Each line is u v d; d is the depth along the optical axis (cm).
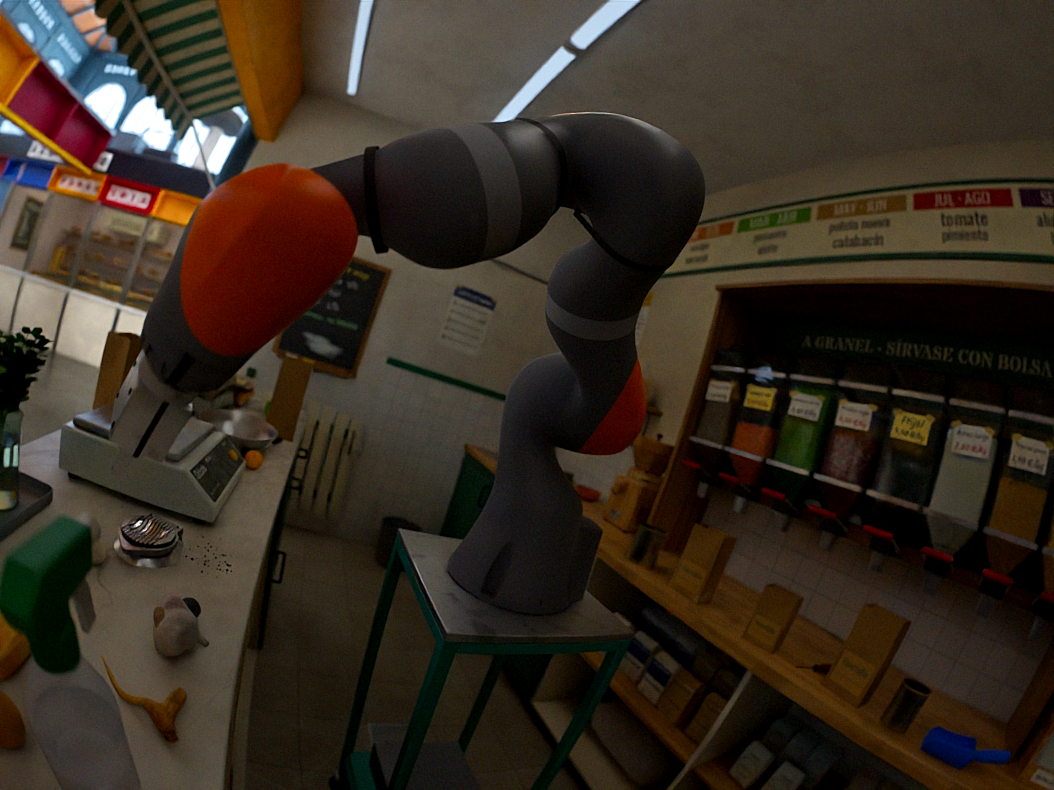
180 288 24.6
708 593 113.5
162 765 17.8
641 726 124.6
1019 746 23.0
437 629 57.7
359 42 155.5
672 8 102.4
